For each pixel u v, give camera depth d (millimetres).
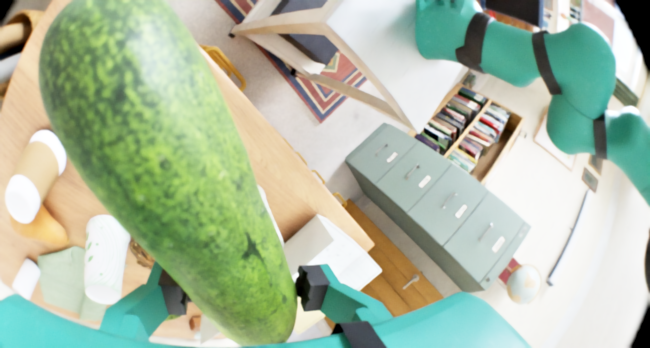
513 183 1435
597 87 75
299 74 945
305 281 91
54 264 173
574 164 1058
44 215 127
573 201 992
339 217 542
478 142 1516
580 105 121
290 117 1200
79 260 211
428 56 362
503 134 1632
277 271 67
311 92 1162
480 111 1735
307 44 676
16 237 97
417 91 434
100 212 210
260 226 57
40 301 153
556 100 174
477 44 240
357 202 2119
